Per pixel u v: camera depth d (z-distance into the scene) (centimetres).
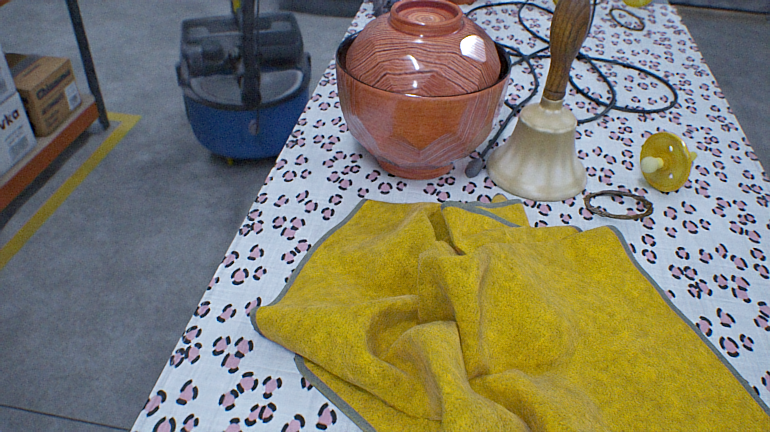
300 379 35.3
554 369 35.9
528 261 39.2
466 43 44.0
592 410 33.1
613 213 48.0
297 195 48.5
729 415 33.9
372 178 50.6
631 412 33.9
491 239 39.8
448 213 40.3
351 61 45.8
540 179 48.6
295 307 35.9
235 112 178.8
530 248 40.7
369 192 49.1
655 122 59.2
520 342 35.7
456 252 39.8
